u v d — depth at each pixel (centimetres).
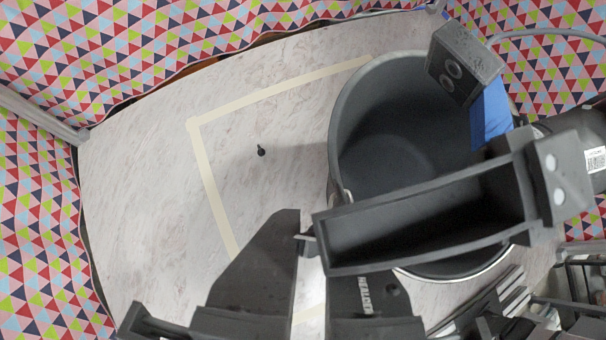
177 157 54.2
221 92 58.5
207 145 54.9
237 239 49.7
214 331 7.3
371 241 9.8
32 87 33.6
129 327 7.1
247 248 11.9
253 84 59.0
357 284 10.1
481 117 11.7
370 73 30.5
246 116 56.8
